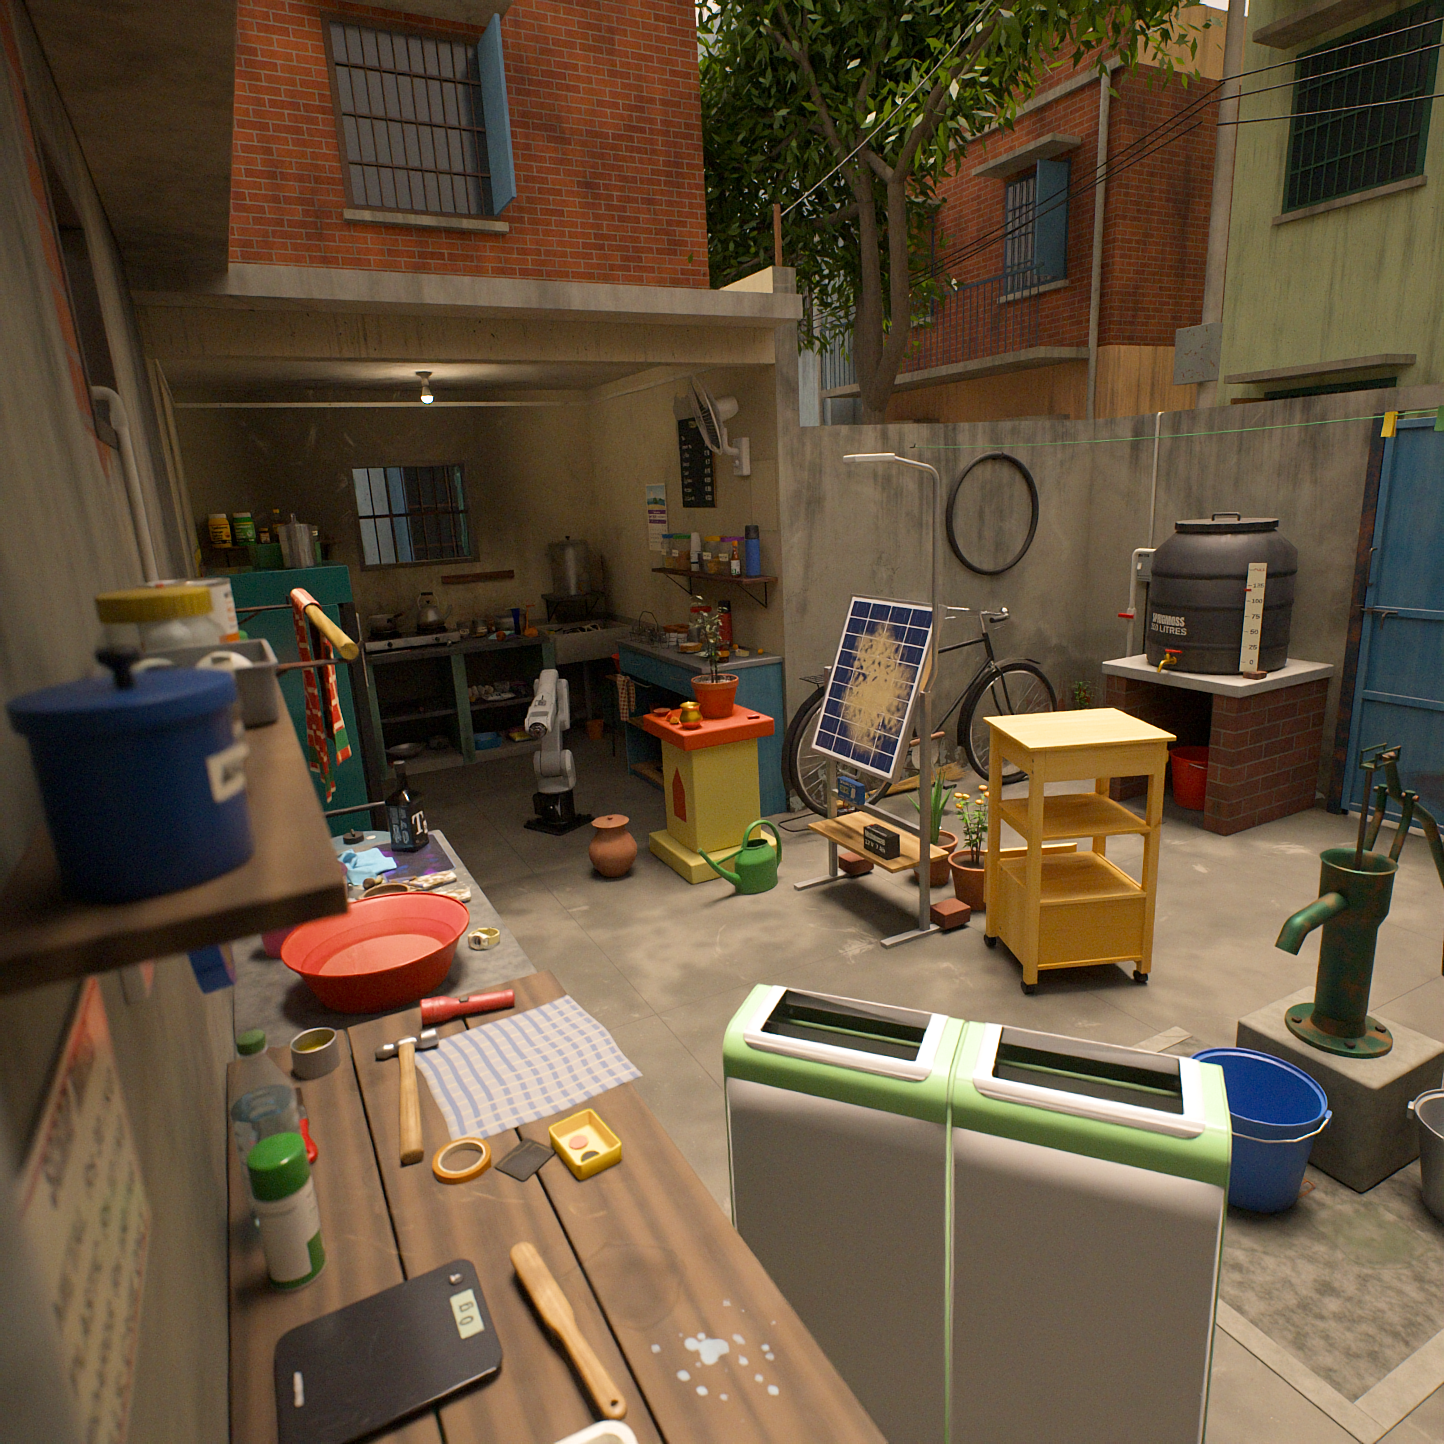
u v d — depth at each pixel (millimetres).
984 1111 1406
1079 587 5696
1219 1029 2909
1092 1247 1391
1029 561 5460
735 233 9451
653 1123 1380
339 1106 1458
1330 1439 1691
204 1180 1106
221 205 2455
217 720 511
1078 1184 1375
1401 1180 2274
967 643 4916
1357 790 4503
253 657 1012
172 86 1760
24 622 692
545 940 3714
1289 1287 1997
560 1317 1023
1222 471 4842
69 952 451
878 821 3977
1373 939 2255
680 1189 1248
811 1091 1521
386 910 2168
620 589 6683
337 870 518
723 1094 2719
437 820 5170
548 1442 927
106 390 1593
